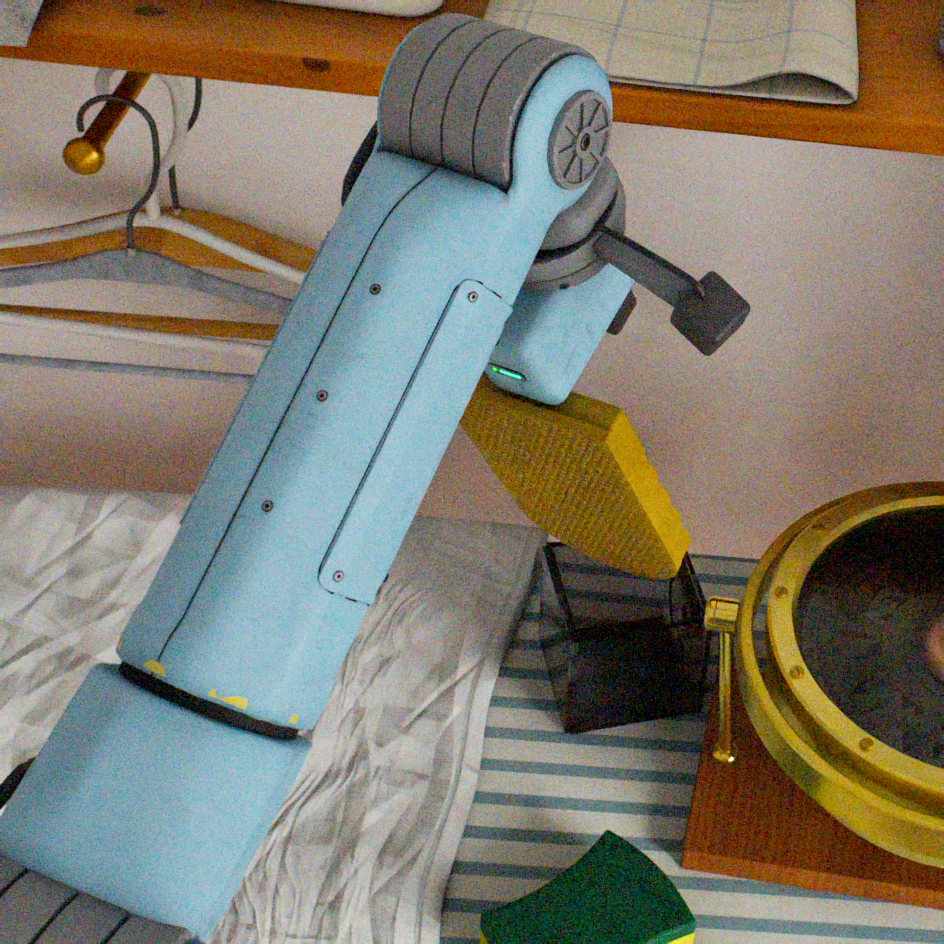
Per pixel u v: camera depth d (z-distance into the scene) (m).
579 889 0.840
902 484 0.952
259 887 0.846
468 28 0.668
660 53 0.922
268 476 0.610
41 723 0.908
